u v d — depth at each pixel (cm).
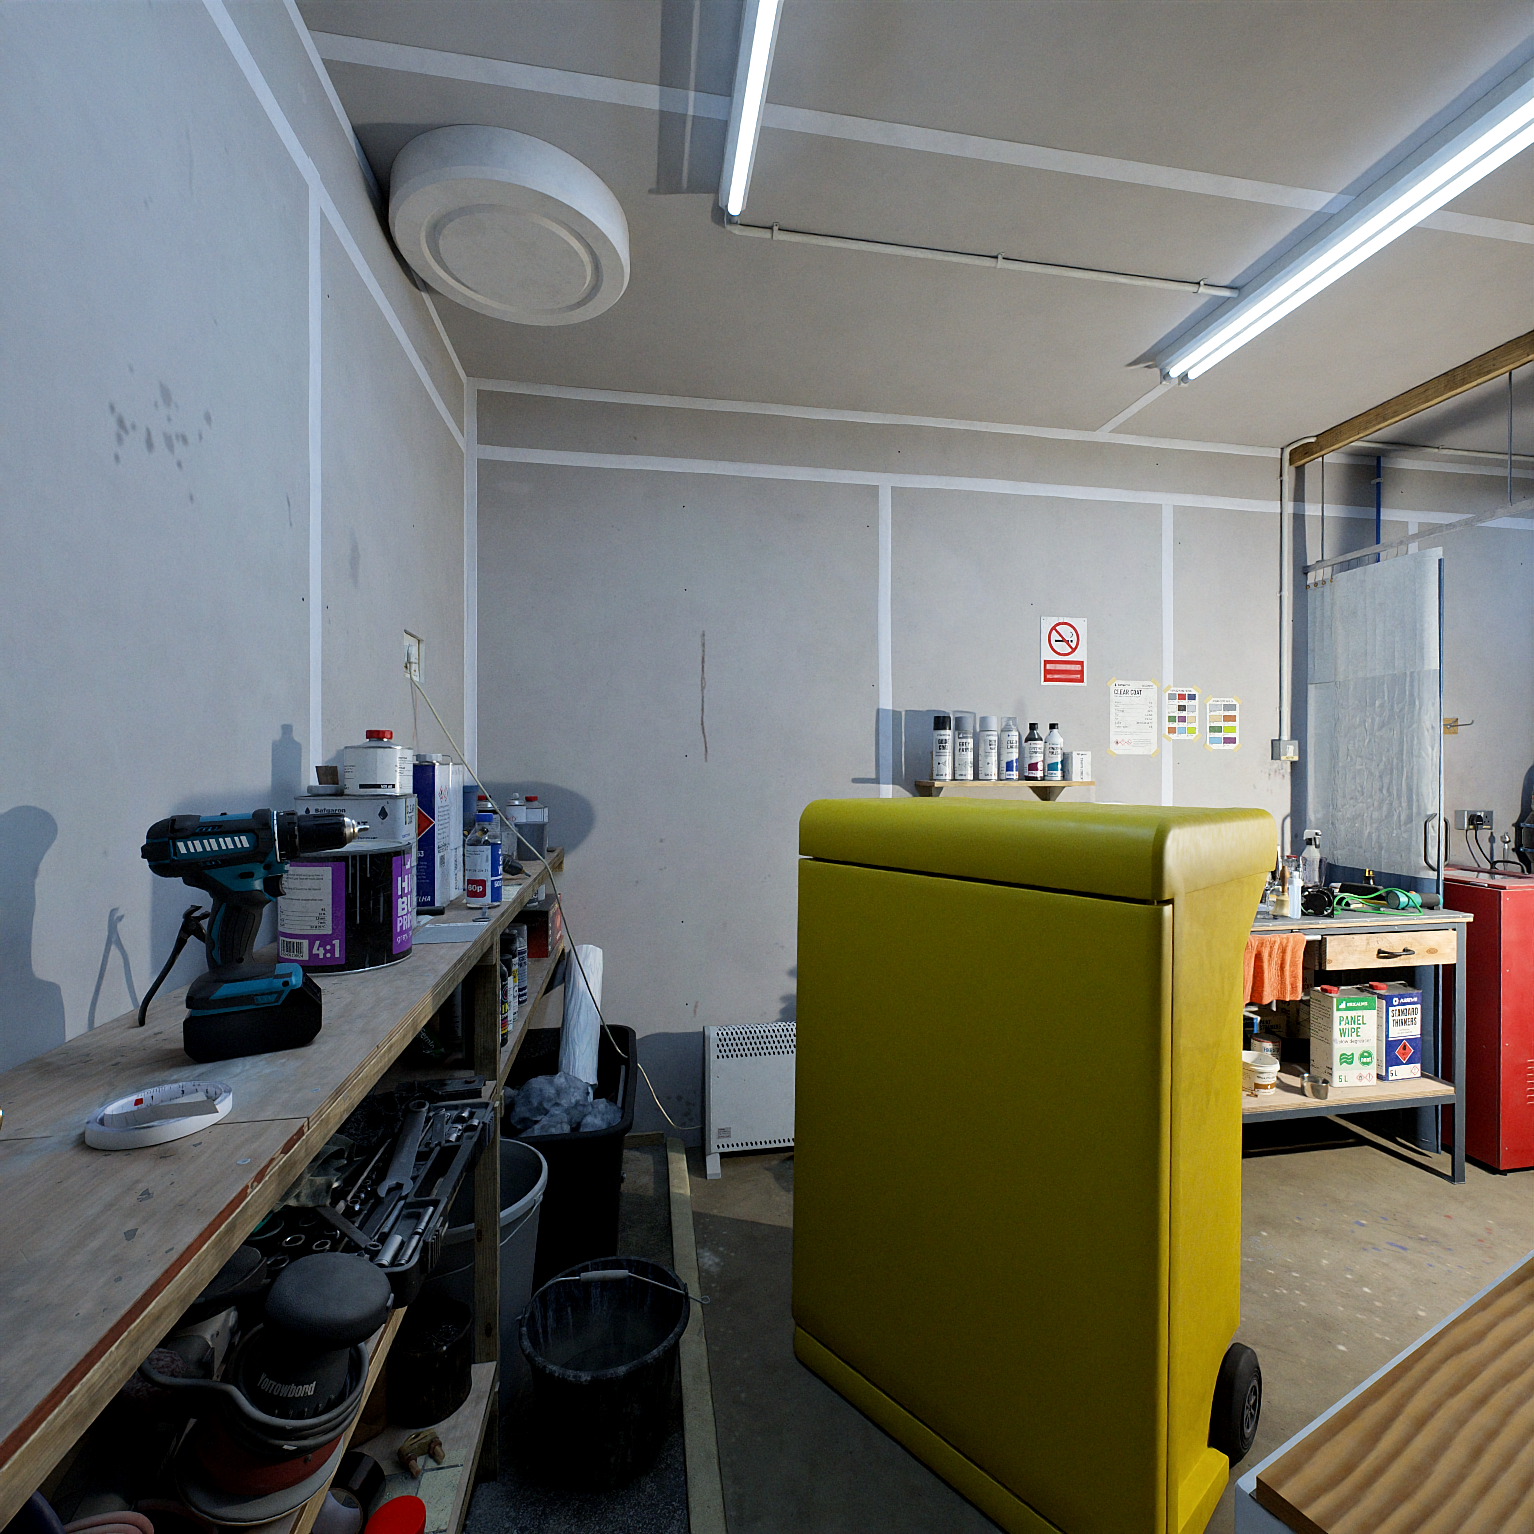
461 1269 142.6
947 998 144.8
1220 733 307.4
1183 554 304.1
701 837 270.1
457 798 161.4
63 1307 40.0
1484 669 330.9
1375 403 273.4
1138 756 301.0
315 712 137.5
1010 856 135.5
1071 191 172.3
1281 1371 170.5
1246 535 309.3
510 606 258.1
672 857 268.3
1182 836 123.0
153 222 92.1
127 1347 39.8
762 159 163.3
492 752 257.3
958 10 130.9
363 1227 93.1
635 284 205.9
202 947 102.4
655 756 267.1
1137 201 175.3
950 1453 142.6
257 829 75.3
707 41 136.6
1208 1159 142.8
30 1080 68.6
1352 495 318.3
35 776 74.2
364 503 161.9
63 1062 72.7
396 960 108.3
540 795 260.2
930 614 285.1
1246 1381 147.1
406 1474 118.6
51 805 76.2
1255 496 309.9
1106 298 211.9
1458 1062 246.6
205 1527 57.8
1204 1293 141.6
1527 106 141.4
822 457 277.4
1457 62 140.5
